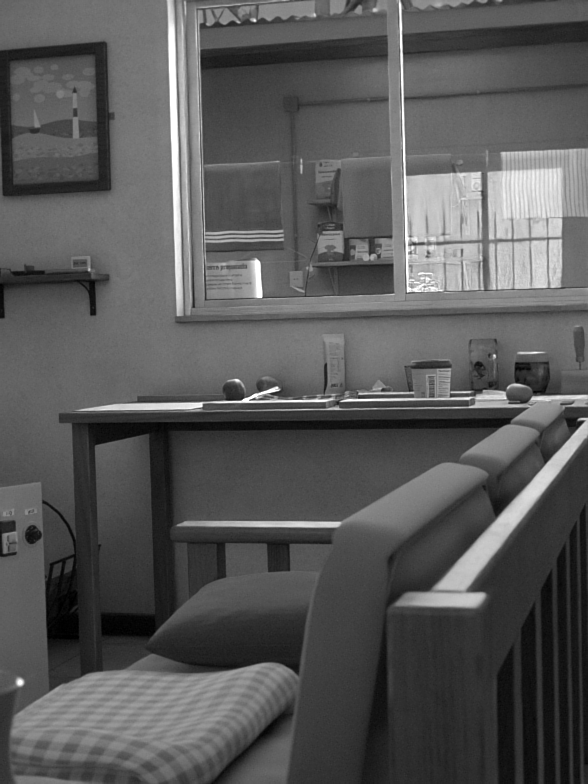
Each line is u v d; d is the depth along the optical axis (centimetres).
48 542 481.6
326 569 101.3
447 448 447.0
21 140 476.3
